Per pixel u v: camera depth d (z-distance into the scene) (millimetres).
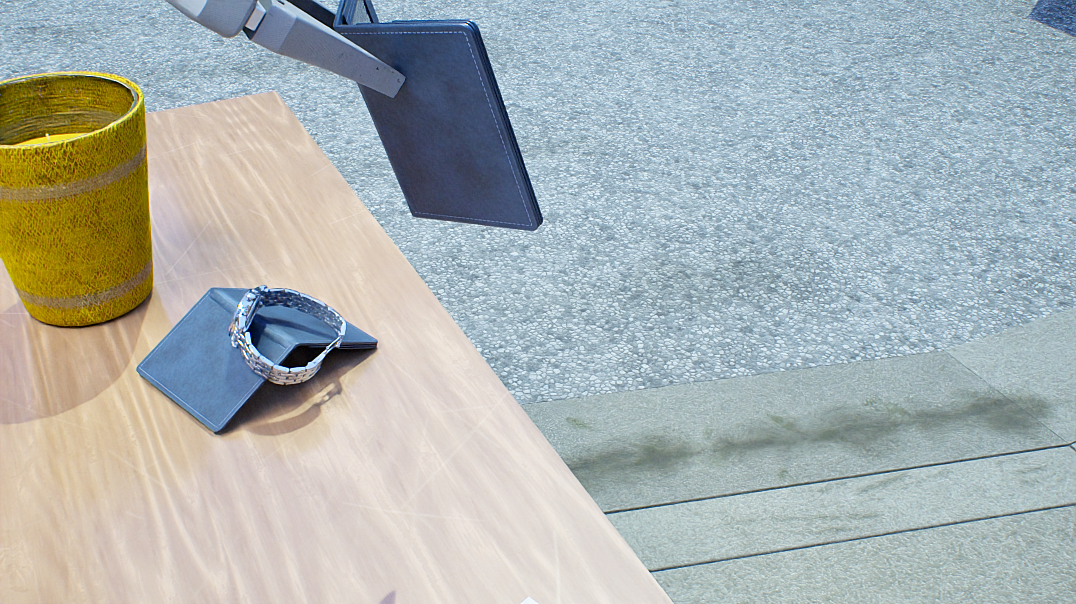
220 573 711
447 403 854
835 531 1727
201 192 1132
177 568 714
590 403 1983
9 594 695
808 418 1953
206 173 1167
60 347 911
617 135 2898
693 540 1709
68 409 845
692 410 1969
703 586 1633
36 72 3221
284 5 485
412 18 3616
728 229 2498
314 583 704
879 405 1984
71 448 809
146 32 3494
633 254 2406
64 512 755
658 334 2160
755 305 2246
